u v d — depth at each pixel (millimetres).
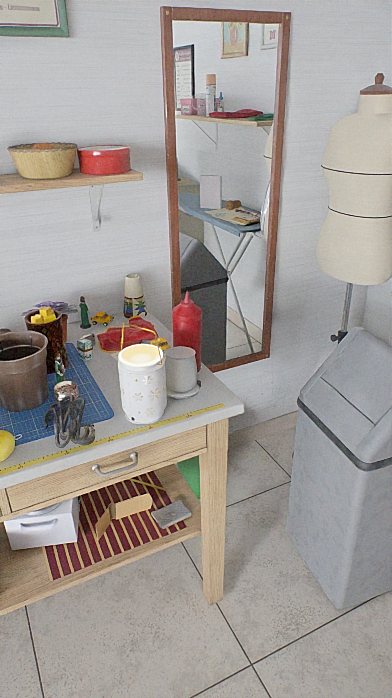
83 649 1497
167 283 1807
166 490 1661
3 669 1450
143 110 1517
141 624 1564
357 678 1410
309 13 1622
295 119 1760
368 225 1708
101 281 1689
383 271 1753
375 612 1585
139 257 1715
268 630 1539
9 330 1559
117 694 1384
